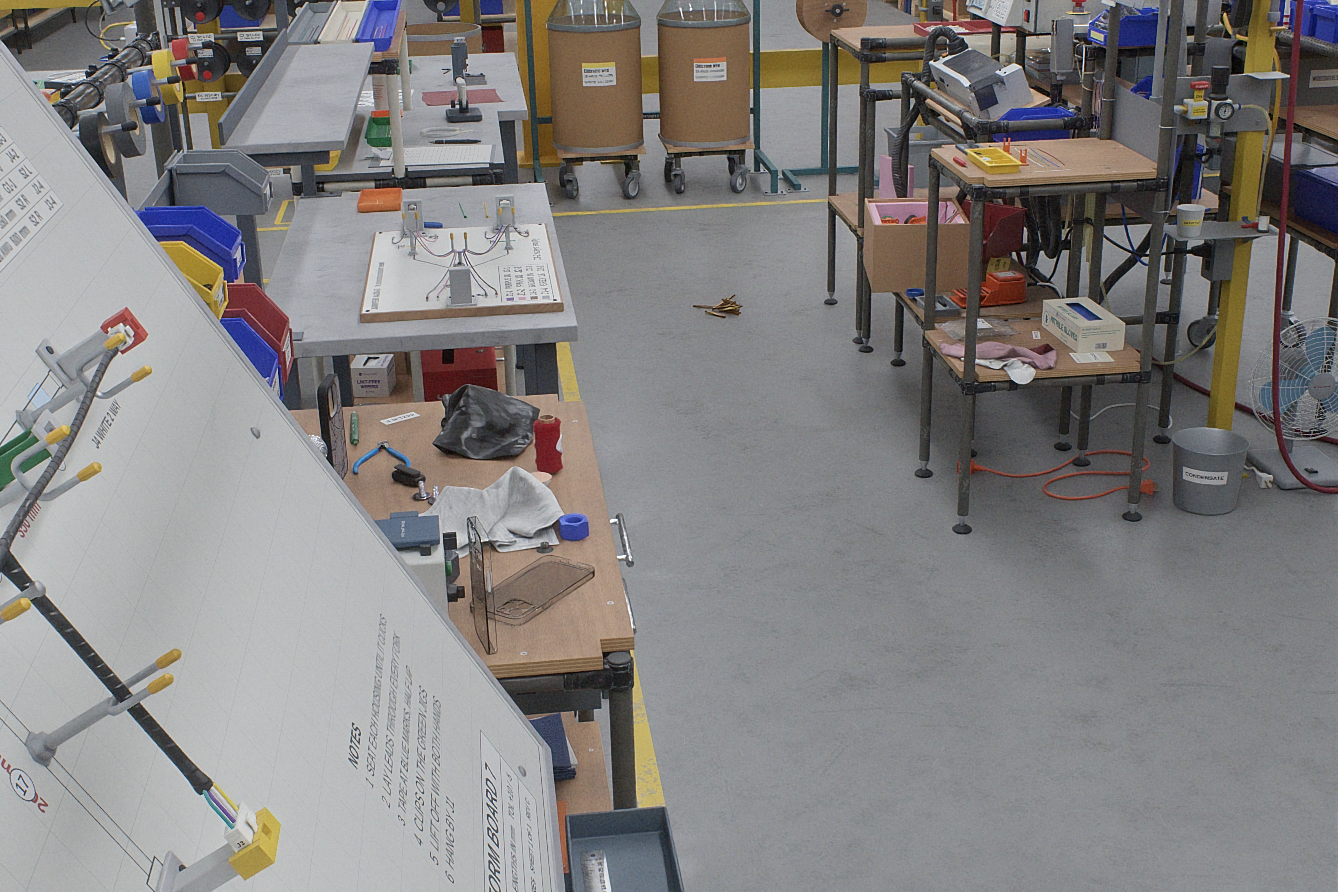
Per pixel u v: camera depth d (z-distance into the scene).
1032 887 2.847
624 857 1.755
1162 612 3.764
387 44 4.112
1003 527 4.208
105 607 1.055
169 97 2.138
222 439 1.422
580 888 1.707
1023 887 2.847
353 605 1.489
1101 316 4.208
